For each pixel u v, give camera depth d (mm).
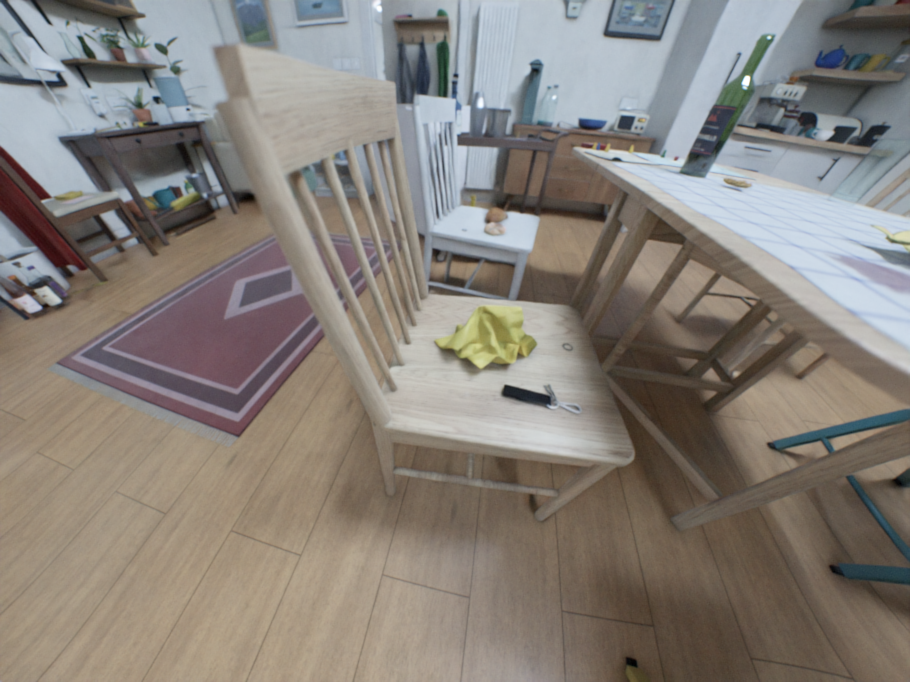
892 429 318
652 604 562
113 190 1795
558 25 1900
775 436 887
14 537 576
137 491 696
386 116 394
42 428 807
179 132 1872
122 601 516
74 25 1399
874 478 760
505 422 426
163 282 1554
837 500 714
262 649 490
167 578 560
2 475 682
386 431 432
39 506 634
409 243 575
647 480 781
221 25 2218
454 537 669
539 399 451
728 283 1765
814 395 1030
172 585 551
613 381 835
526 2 1844
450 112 1011
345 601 563
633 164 769
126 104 1724
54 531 596
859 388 1061
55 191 1486
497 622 545
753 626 519
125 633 479
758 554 624
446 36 3310
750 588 572
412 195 1994
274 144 179
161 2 1770
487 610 561
